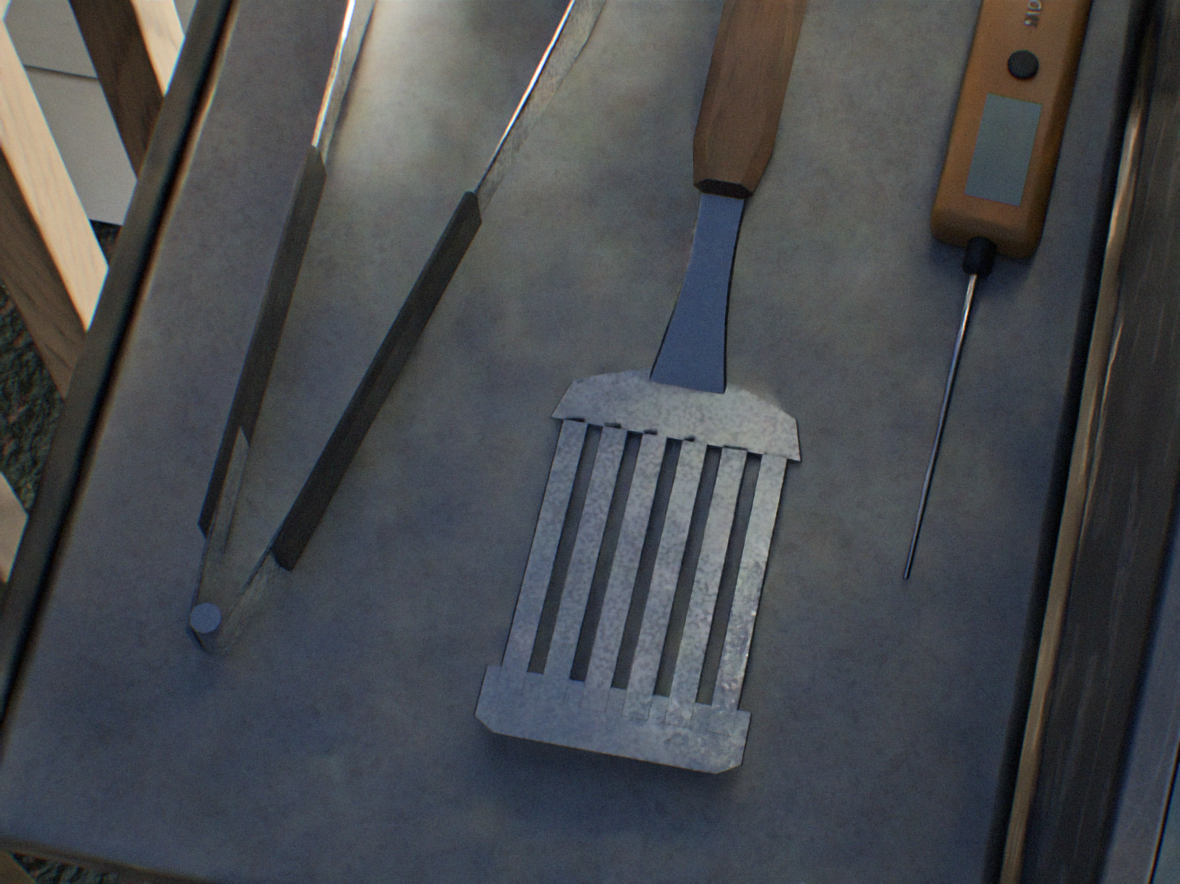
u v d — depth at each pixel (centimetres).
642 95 83.8
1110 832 53.4
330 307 80.8
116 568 77.6
